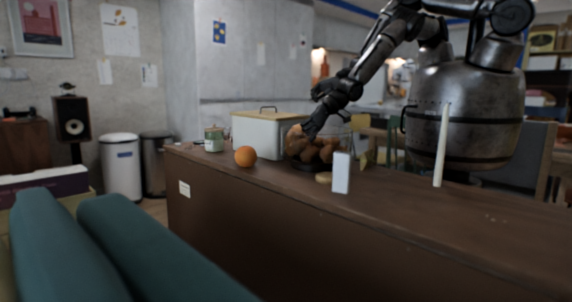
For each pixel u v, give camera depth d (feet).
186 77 8.809
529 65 13.003
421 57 4.076
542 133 4.837
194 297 1.507
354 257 2.302
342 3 12.150
